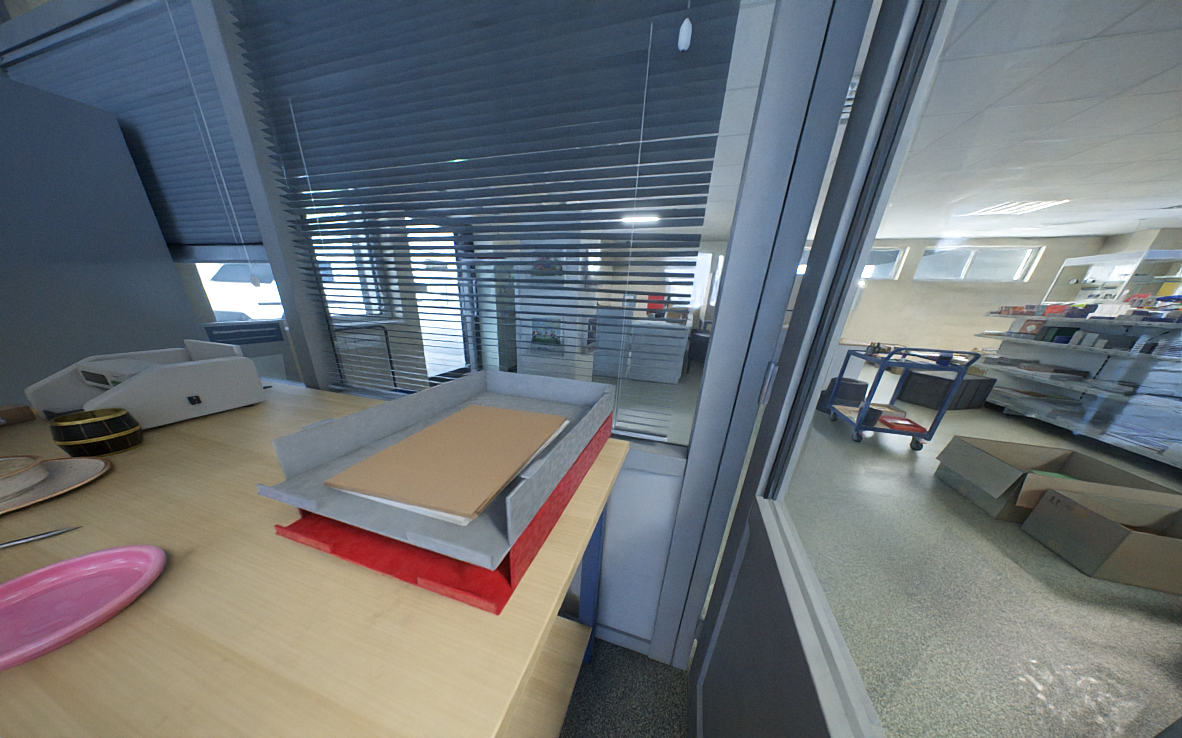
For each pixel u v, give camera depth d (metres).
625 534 0.765
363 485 0.285
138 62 0.752
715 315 0.559
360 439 0.371
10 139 0.667
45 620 0.262
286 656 0.249
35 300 0.720
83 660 0.241
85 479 0.441
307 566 0.329
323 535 0.304
